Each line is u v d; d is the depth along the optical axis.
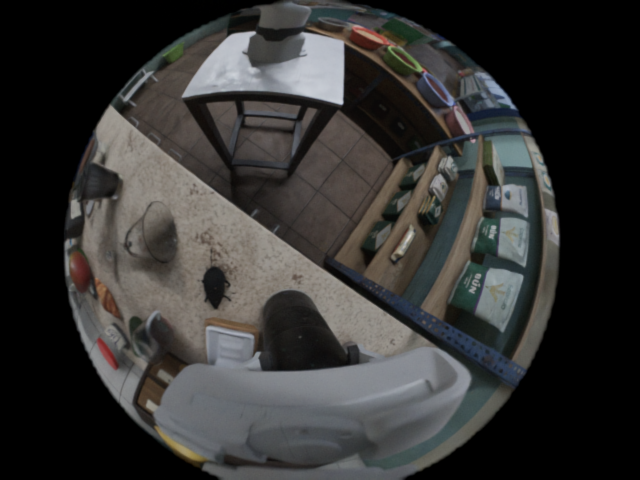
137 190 0.218
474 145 0.797
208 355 0.252
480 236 0.429
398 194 1.093
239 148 1.003
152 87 0.563
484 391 0.190
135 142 0.189
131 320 0.203
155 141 0.797
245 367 0.122
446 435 0.157
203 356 0.298
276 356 0.164
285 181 1.114
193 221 0.264
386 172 1.280
